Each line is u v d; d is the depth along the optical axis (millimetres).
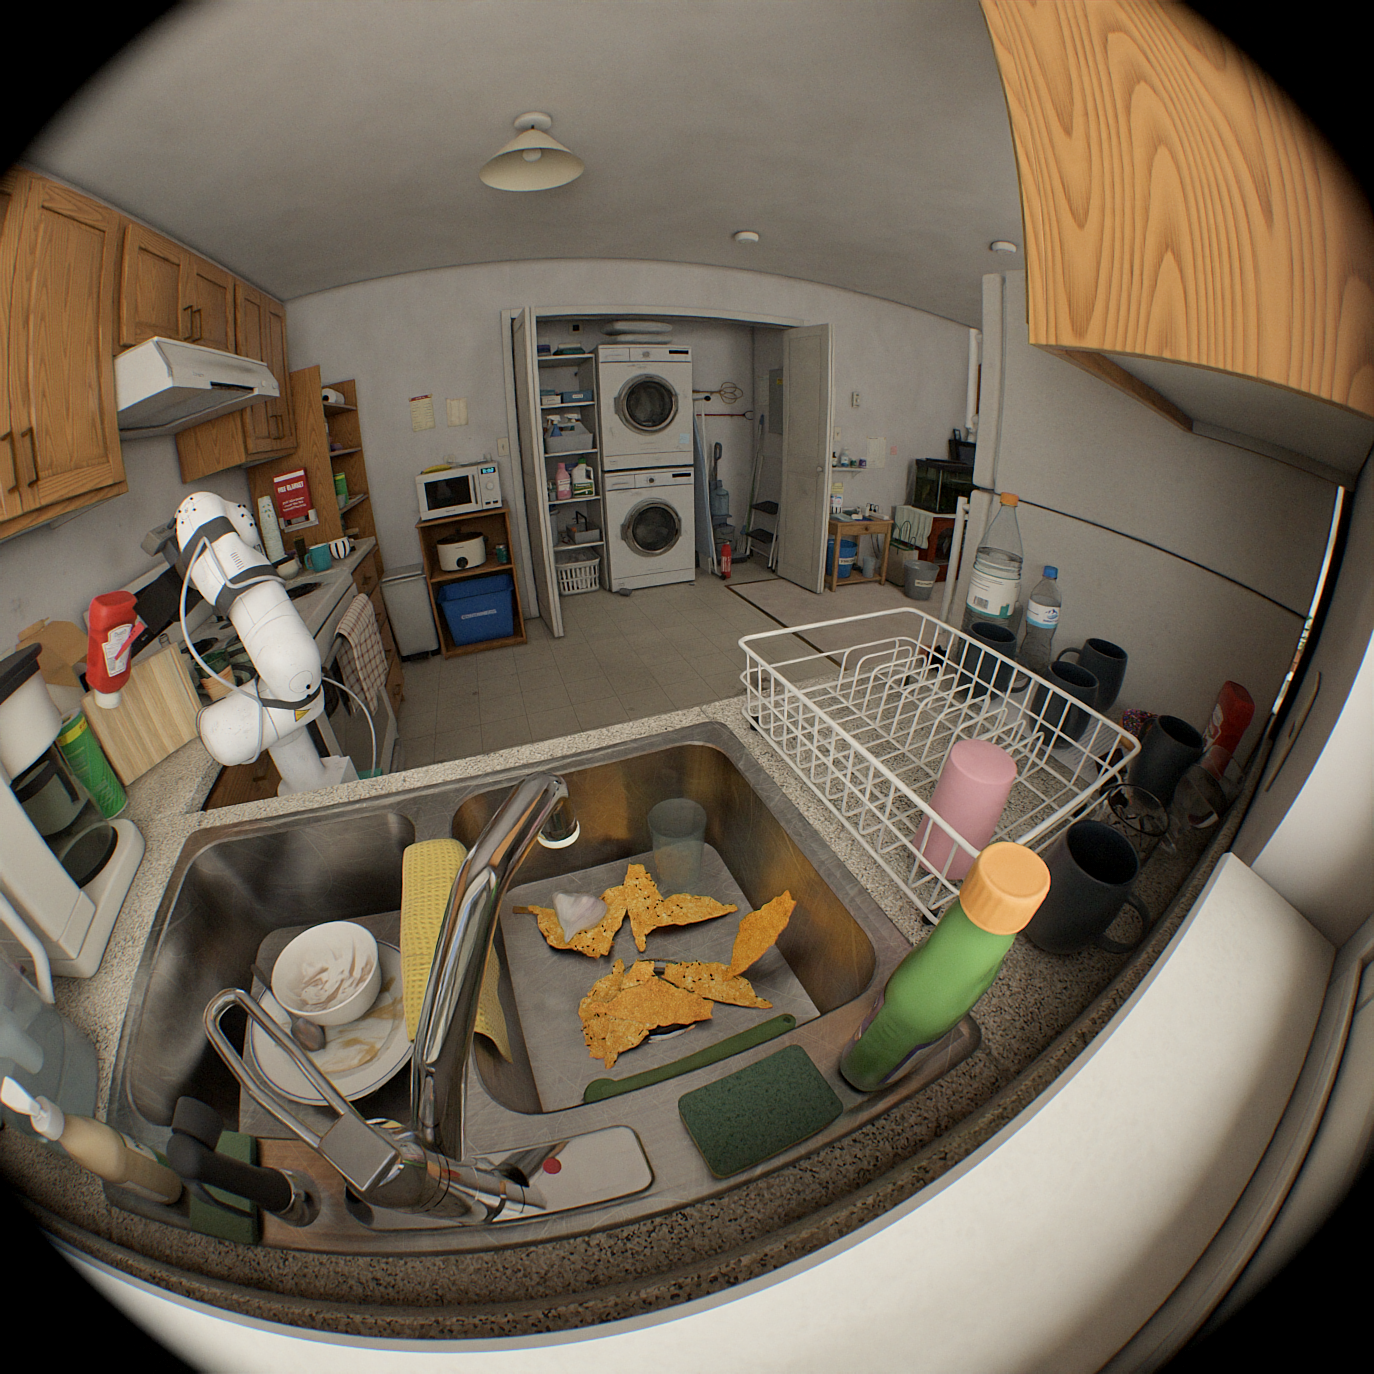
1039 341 281
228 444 1209
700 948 578
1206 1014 101
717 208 1759
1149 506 563
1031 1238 60
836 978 453
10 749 210
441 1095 176
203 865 440
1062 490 719
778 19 452
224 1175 109
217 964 396
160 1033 244
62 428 371
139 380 549
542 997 512
